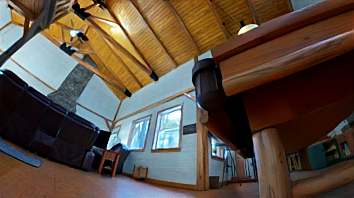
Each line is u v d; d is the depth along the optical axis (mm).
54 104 1518
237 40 390
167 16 3785
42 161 959
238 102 685
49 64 4157
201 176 2000
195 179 2119
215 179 2153
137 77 6035
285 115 390
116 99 7326
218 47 444
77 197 506
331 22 162
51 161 1271
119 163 3316
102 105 6388
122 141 4809
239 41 381
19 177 287
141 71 5716
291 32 278
